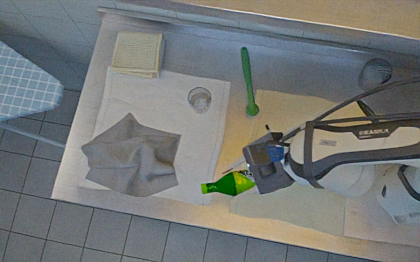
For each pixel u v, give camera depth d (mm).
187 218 1167
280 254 1975
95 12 1345
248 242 1993
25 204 2072
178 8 690
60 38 1603
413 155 563
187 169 1205
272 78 1275
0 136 2172
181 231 2016
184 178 1198
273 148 797
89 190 1197
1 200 2080
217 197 1181
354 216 1142
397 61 1240
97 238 2018
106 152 1194
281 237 1147
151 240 2008
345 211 1147
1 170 2122
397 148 576
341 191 716
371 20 654
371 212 1143
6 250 2012
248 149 752
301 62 1287
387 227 1131
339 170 660
